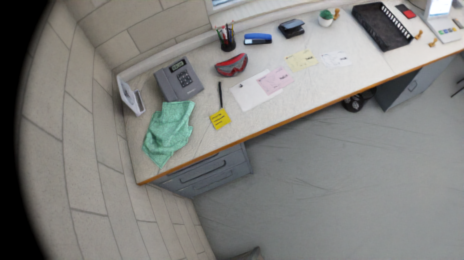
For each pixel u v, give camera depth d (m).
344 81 1.158
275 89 1.125
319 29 1.279
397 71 1.202
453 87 2.293
